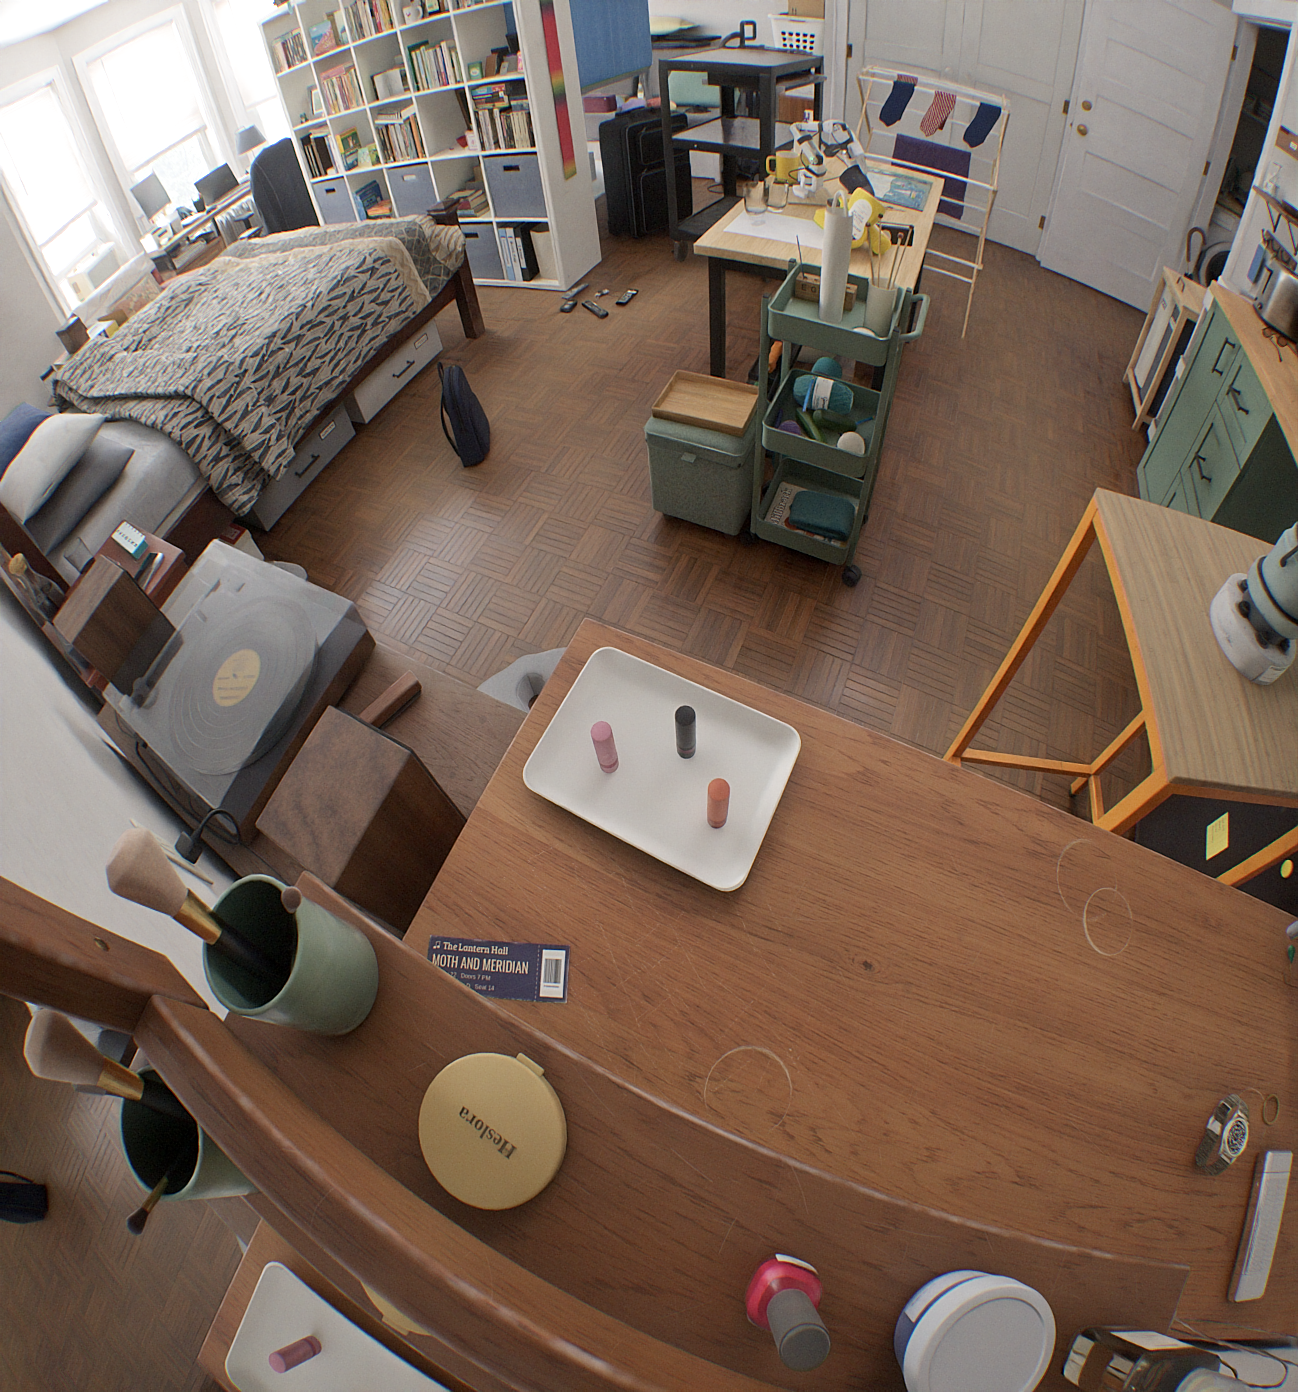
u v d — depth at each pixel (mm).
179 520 1711
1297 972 415
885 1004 501
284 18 1983
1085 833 548
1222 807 946
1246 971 437
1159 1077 413
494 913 575
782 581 1834
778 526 1746
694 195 3549
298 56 2070
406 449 2336
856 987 512
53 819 338
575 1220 234
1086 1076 433
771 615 1777
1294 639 505
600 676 685
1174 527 700
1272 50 1192
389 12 1816
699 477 1754
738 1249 222
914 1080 464
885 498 1975
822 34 2843
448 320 2876
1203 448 1332
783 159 1668
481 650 1808
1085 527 784
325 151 2646
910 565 1828
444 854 732
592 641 716
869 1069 475
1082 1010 465
